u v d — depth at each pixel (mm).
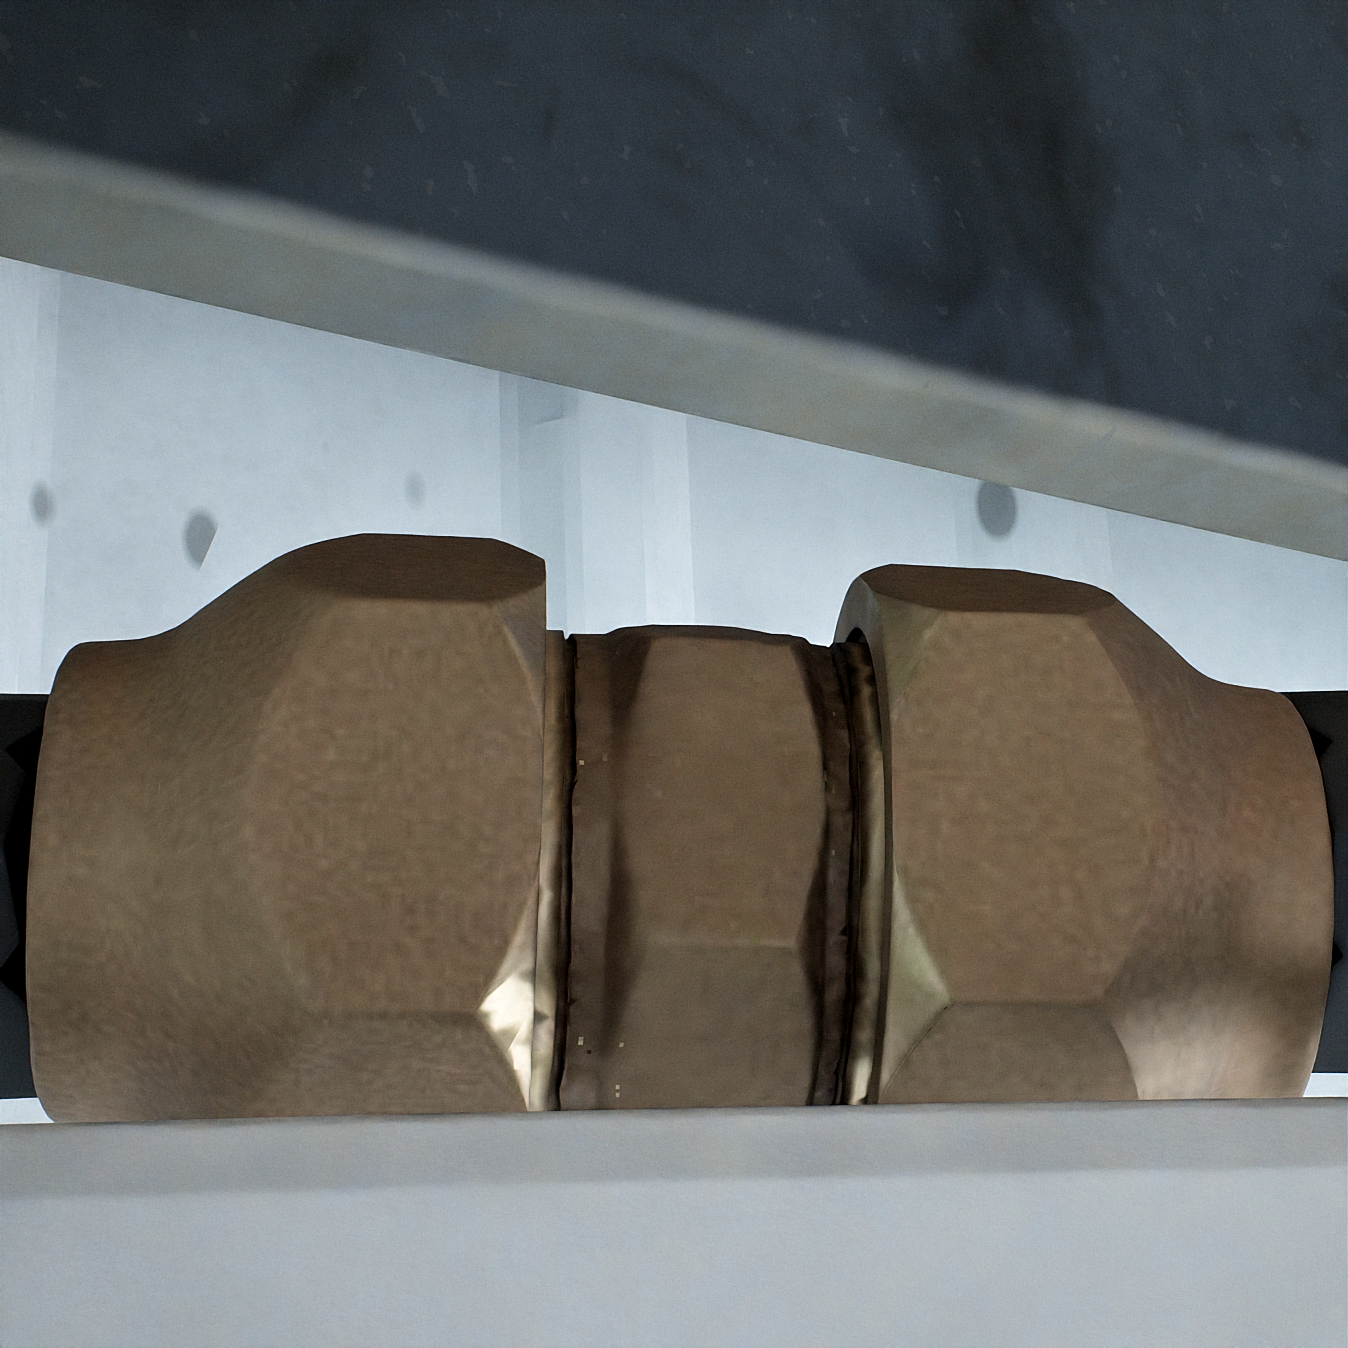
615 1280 112
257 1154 118
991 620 151
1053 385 295
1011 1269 114
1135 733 150
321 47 262
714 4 290
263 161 254
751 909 146
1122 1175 119
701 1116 122
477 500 333
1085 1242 115
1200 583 391
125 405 314
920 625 151
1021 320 296
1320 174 331
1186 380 306
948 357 289
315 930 140
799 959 146
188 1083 145
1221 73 329
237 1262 112
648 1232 114
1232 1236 116
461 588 150
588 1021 148
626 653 154
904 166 296
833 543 359
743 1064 150
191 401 318
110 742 147
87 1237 113
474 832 143
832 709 154
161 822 144
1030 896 146
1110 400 299
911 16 305
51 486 305
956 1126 122
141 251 255
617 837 147
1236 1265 115
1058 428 297
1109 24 321
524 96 272
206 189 250
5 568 290
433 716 144
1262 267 320
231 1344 109
